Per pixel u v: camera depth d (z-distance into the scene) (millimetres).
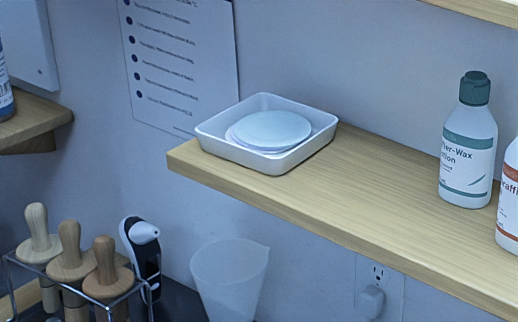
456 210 952
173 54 1225
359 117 1095
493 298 831
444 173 948
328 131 1036
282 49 1118
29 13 1331
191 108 1252
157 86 1271
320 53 1086
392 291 1183
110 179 1431
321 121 1067
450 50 981
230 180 969
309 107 1071
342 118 1111
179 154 1006
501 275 858
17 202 1604
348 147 1052
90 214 1502
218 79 1198
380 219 925
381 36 1025
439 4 730
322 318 1293
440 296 1146
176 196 1360
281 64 1129
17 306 1372
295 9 1079
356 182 984
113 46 1291
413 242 894
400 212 939
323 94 1112
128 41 1263
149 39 1238
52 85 1382
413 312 1185
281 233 1265
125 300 1236
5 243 1684
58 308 1326
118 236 1486
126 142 1370
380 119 1078
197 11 1165
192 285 1432
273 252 1292
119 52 1290
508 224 876
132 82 1296
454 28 966
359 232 901
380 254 890
